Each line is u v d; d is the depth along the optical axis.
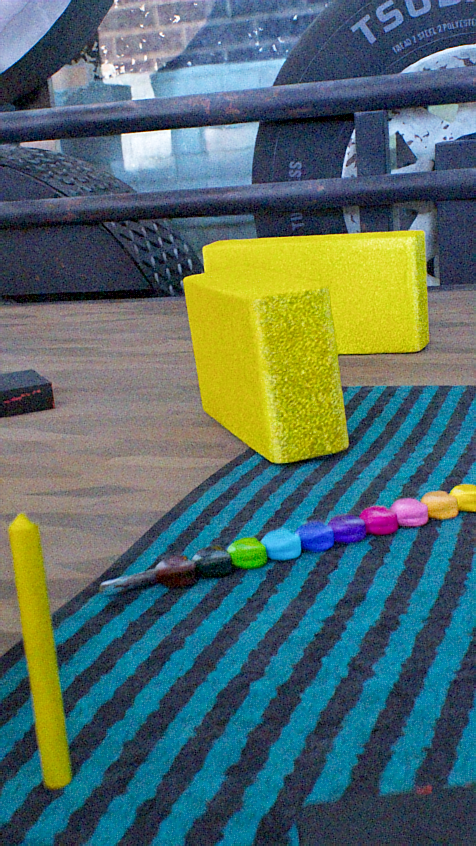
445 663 0.422
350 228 1.530
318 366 0.664
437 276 2.999
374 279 0.975
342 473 0.658
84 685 0.430
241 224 3.162
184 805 0.348
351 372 0.935
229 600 0.495
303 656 0.437
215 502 0.626
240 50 3.031
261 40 3.004
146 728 0.395
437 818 0.295
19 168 1.565
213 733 0.388
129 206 1.488
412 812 0.298
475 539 0.540
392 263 0.966
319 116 1.489
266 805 0.344
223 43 3.043
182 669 0.435
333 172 1.514
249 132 3.081
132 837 0.335
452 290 1.386
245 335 0.674
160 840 0.332
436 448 0.690
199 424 0.812
